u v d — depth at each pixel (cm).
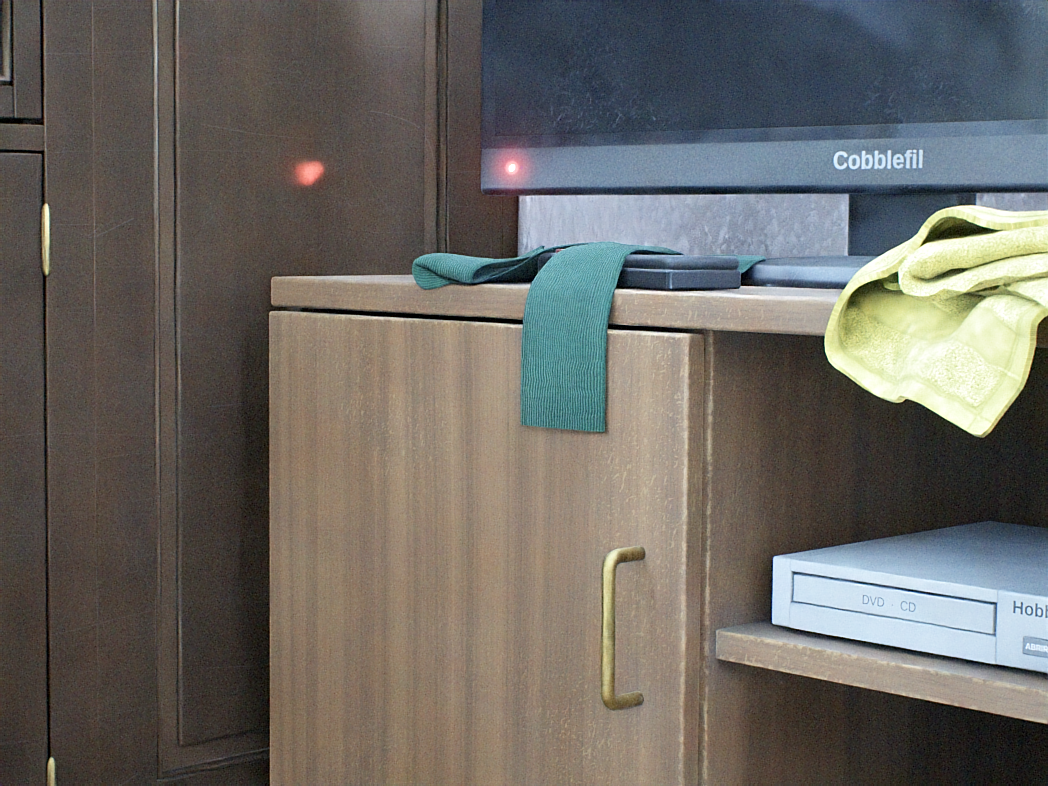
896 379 109.9
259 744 163.9
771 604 130.9
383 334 143.9
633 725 128.9
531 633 135.0
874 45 138.5
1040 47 130.4
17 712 147.7
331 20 163.8
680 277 125.7
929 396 104.9
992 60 132.7
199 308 156.7
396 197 169.6
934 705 144.3
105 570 152.1
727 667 128.3
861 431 136.4
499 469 136.3
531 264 140.4
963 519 145.4
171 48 154.0
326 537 149.5
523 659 135.6
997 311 104.5
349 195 166.2
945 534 136.0
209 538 158.7
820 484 133.7
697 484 125.6
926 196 139.8
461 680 140.0
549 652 133.9
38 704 148.8
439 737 141.9
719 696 127.9
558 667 133.4
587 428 129.7
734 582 128.2
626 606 128.9
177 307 155.5
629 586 128.6
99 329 150.4
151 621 155.2
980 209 109.5
